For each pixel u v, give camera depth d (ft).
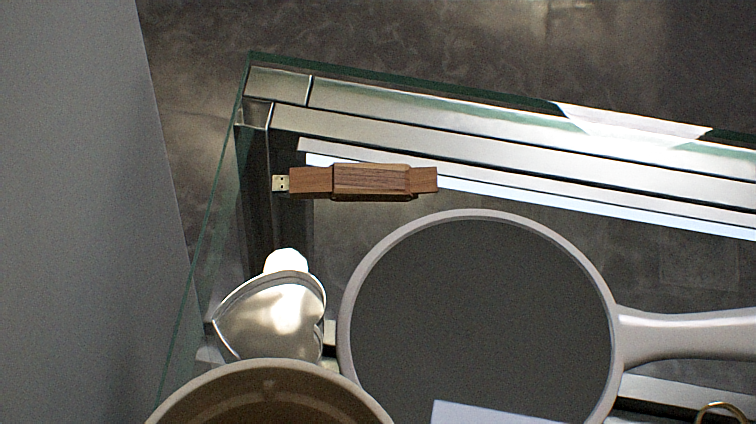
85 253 1.780
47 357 1.680
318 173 1.746
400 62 5.619
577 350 1.627
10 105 1.371
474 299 1.655
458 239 1.695
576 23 5.751
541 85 5.589
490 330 1.636
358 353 1.615
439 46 5.666
